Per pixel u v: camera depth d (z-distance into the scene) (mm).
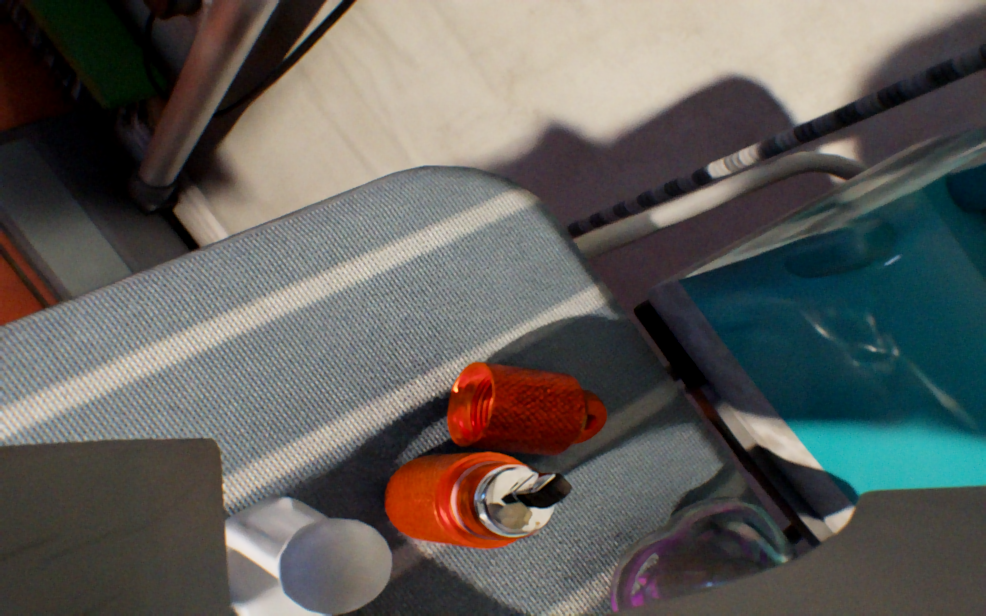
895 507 65
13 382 180
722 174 323
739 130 446
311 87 707
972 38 345
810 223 229
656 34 447
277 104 761
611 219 374
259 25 592
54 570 82
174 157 841
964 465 221
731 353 238
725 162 318
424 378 216
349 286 213
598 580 225
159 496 95
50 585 81
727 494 246
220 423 195
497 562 215
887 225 205
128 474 89
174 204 1012
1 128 1020
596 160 529
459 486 181
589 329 238
